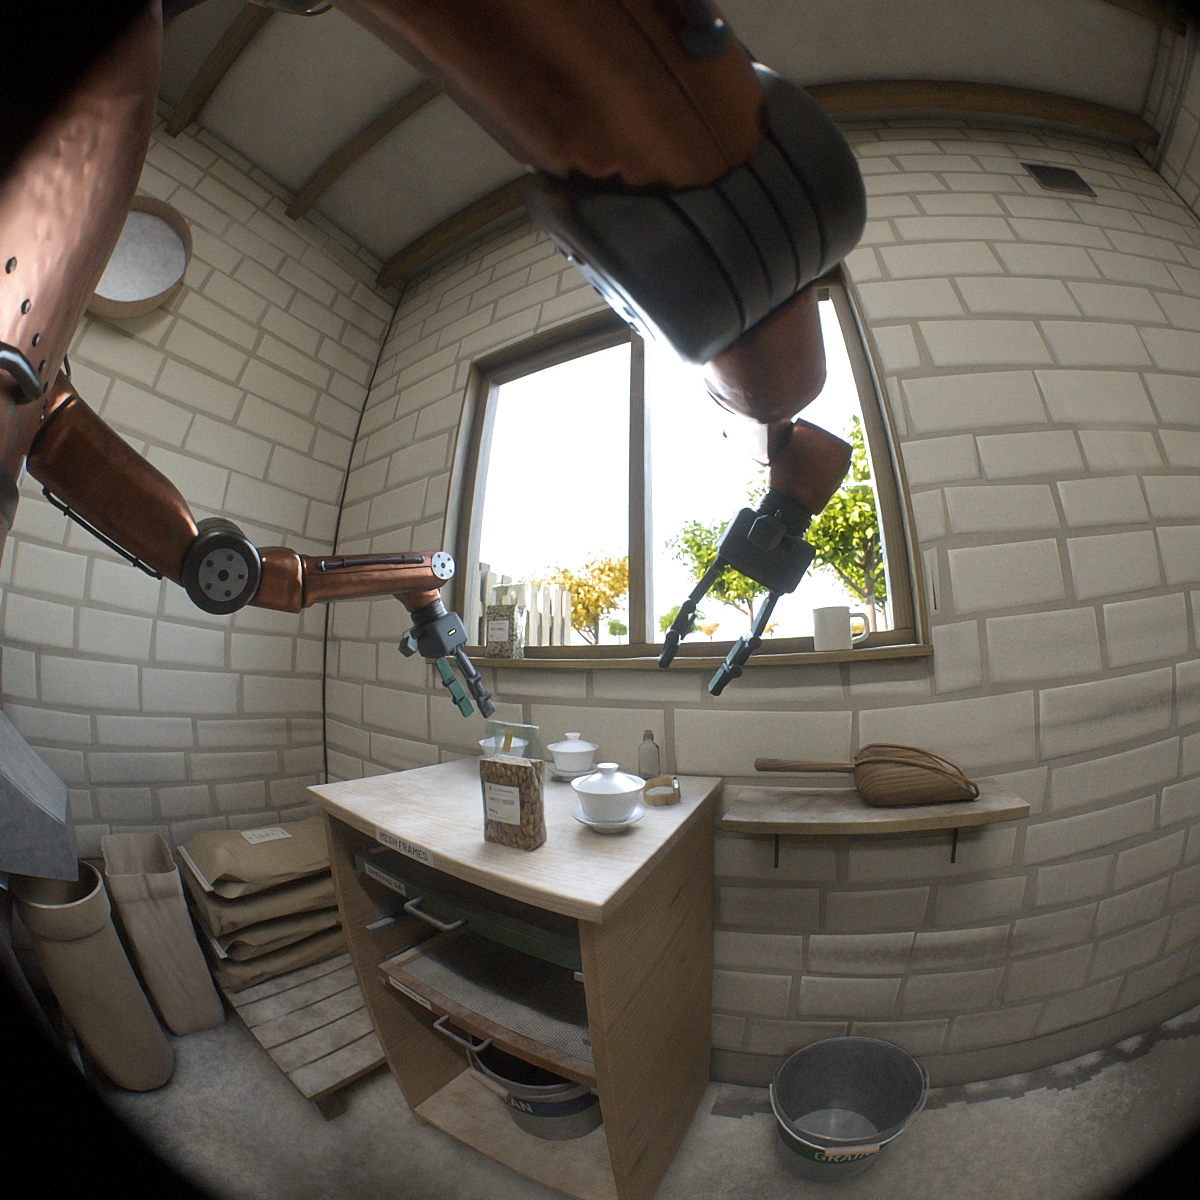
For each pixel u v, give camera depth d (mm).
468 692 1042
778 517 426
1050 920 479
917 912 596
